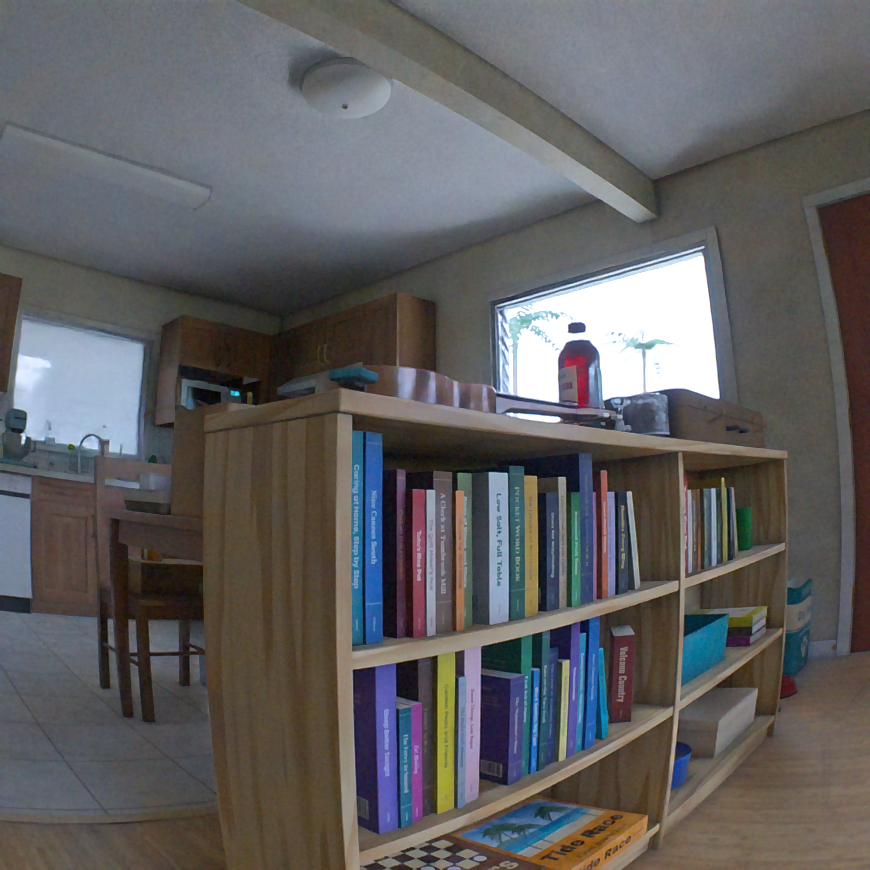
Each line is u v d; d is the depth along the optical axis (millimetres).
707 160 3165
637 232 3417
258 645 695
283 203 3690
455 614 754
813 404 2561
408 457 1104
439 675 718
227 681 730
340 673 595
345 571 632
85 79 2452
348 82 2506
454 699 724
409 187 3536
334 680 593
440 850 797
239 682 711
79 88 2507
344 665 601
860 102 2501
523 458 1186
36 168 3118
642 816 933
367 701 655
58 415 4147
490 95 2458
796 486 2534
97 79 2465
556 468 1021
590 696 905
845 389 2449
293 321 5564
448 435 849
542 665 850
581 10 2187
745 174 3006
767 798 1055
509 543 846
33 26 2066
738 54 2330
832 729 1366
